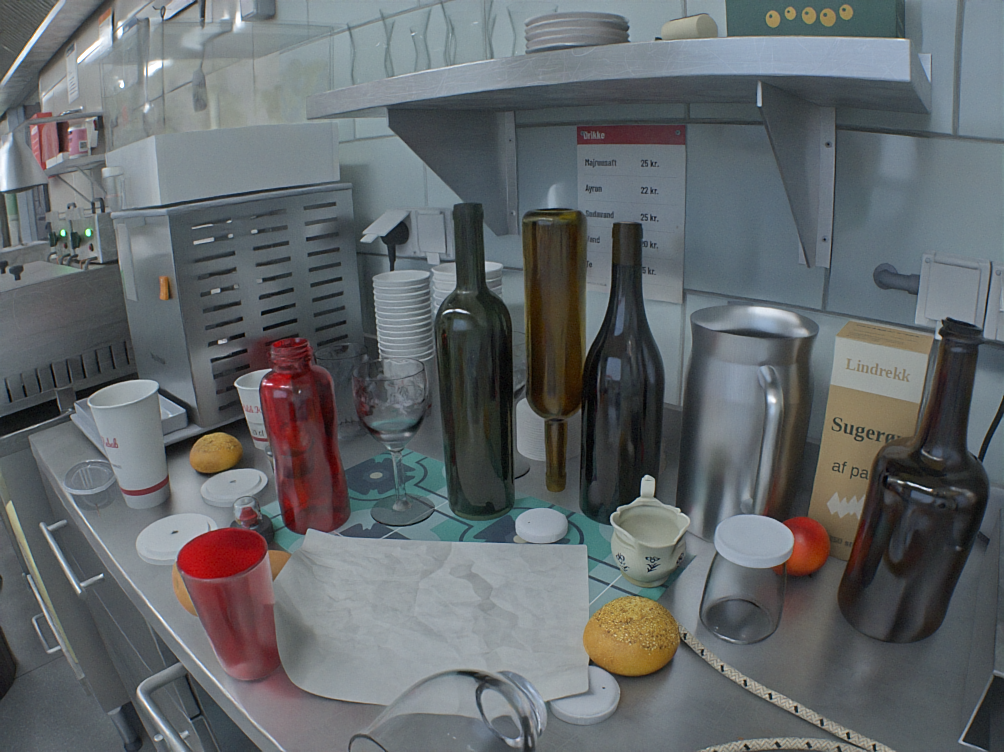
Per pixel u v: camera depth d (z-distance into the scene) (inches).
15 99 118.12
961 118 19.22
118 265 45.15
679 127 27.07
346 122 41.41
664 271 29.77
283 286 36.35
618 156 29.50
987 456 21.91
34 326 40.52
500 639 19.39
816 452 26.35
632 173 29.31
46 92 94.83
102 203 46.11
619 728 15.76
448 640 19.39
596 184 30.73
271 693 17.03
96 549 25.51
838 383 20.49
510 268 36.13
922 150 20.66
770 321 24.58
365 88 25.89
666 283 29.88
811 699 15.81
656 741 15.19
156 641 22.84
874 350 19.34
